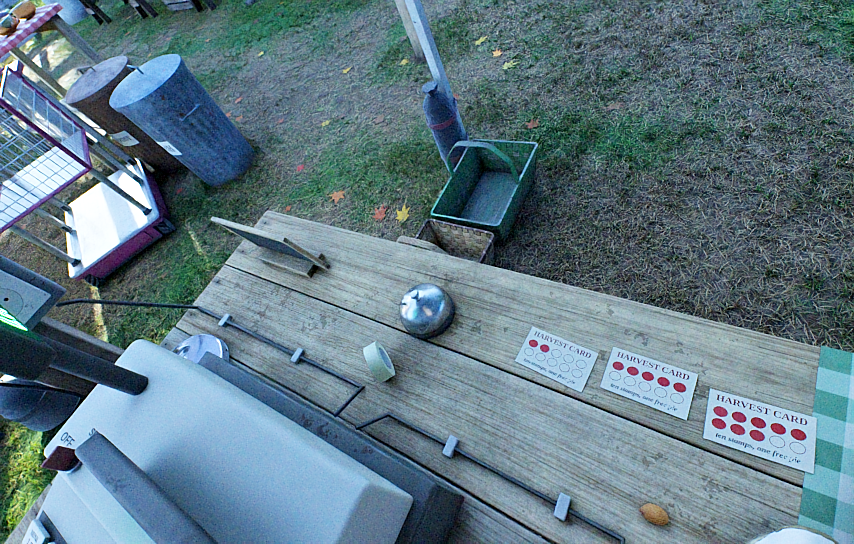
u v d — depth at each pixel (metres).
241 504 0.363
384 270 0.739
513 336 0.589
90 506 0.416
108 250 2.298
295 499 0.350
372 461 0.451
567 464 0.483
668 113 1.699
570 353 0.548
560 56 2.119
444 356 0.608
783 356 0.471
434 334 0.624
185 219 2.489
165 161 2.765
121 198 2.578
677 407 0.477
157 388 0.471
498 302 0.626
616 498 0.452
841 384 0.440
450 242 1.647
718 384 0.477
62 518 0.465
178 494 0.389
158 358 0.498
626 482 0.456
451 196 1.713
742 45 1.758
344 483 0.343
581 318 0.570
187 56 4.054
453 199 1.724
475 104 2.162
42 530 0.462
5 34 2.525
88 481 0.433
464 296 0.653
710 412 0.464
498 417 0.537
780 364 0.468
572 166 1.715
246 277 0.854
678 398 0.481
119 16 5.857
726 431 0.450
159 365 0.490
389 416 0.582
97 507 0.412
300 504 0.346
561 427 0.506
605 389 0.512
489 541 0.469
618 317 0.554
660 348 0.517
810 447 0.420
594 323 0.561
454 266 0.691
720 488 0.428
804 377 0.454
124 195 2.268
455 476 0.517
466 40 2.524
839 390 0.438
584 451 0.485
